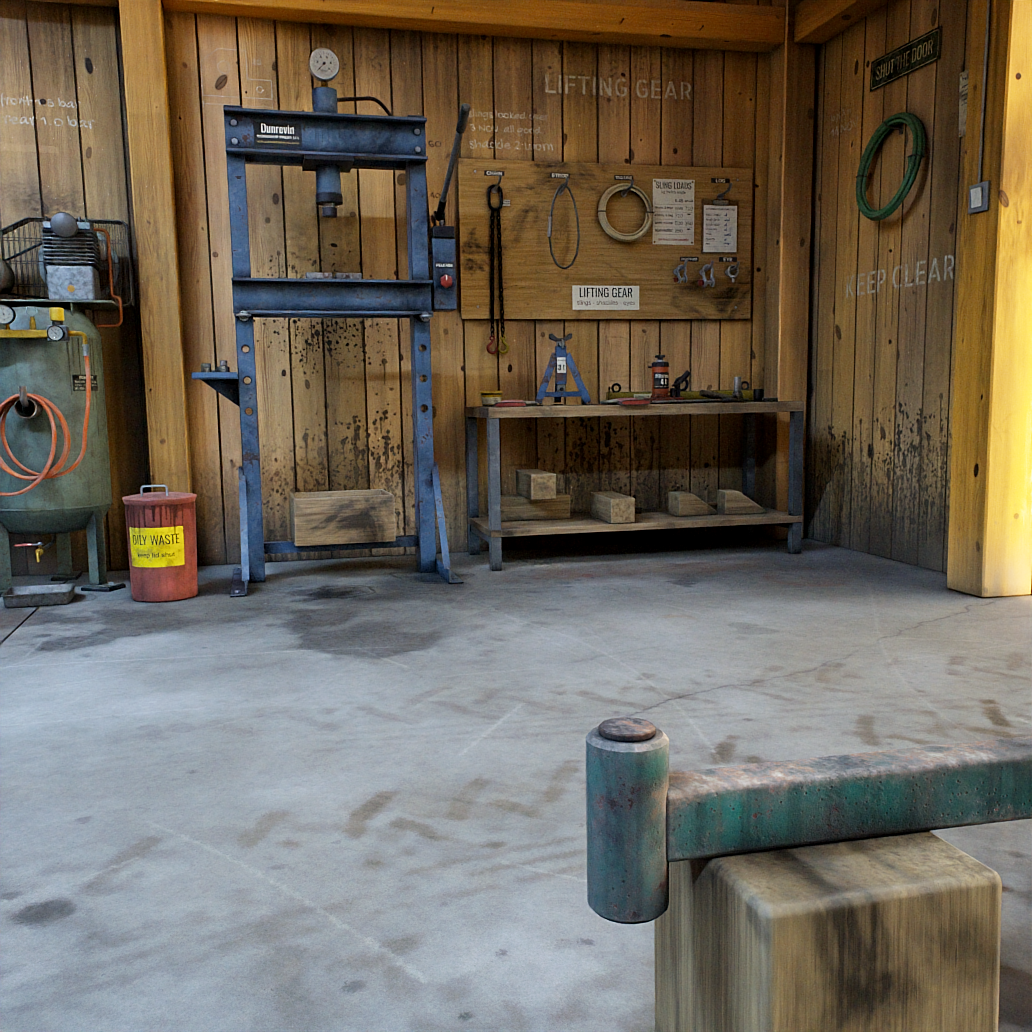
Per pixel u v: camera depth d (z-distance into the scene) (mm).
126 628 3044
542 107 4268
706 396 4278
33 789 1803
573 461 4473
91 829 1630
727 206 4478
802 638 2788
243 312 3550
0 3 3766
